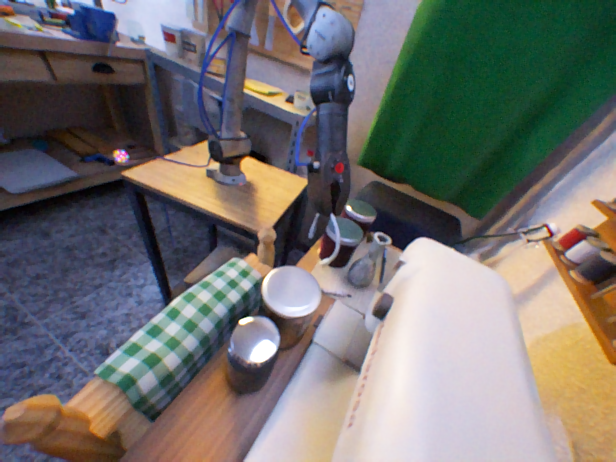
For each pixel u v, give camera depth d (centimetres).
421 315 16.4
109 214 146.3
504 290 20.5
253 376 27.1
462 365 13.8
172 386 30.9
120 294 111.1
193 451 27.2
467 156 62.8
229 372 29.8
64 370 85.9
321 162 44.4
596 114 62.3
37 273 109.3
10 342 88.3
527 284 52.0
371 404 12.9
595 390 30.8
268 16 97.5
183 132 127.8
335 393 28.5
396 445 10.5
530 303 48.4
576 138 64.7
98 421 24.8
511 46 49.8
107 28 100.0
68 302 103.1
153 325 32.3
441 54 55.7
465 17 51.1
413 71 59.2
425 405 11.7
